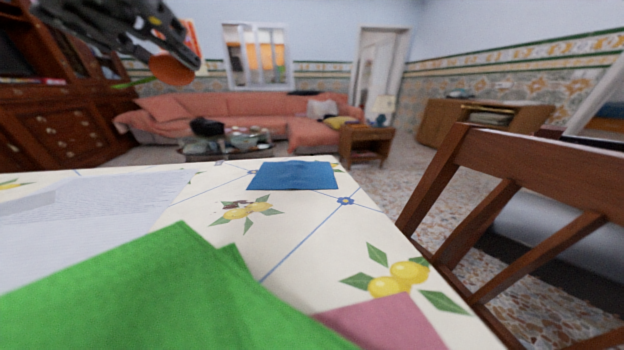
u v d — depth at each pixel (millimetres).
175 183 446
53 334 117
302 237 288
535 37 1806
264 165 543
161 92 3118
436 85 2922
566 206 743
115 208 356
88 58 2250
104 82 2430
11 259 252
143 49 251
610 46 1416
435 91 2952
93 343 114
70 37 2066
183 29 208
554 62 1700
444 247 362
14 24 1743
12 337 114
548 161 241
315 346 123
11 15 1710
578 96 1590
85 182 452
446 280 371
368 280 224
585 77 1540
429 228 1214
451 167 360
